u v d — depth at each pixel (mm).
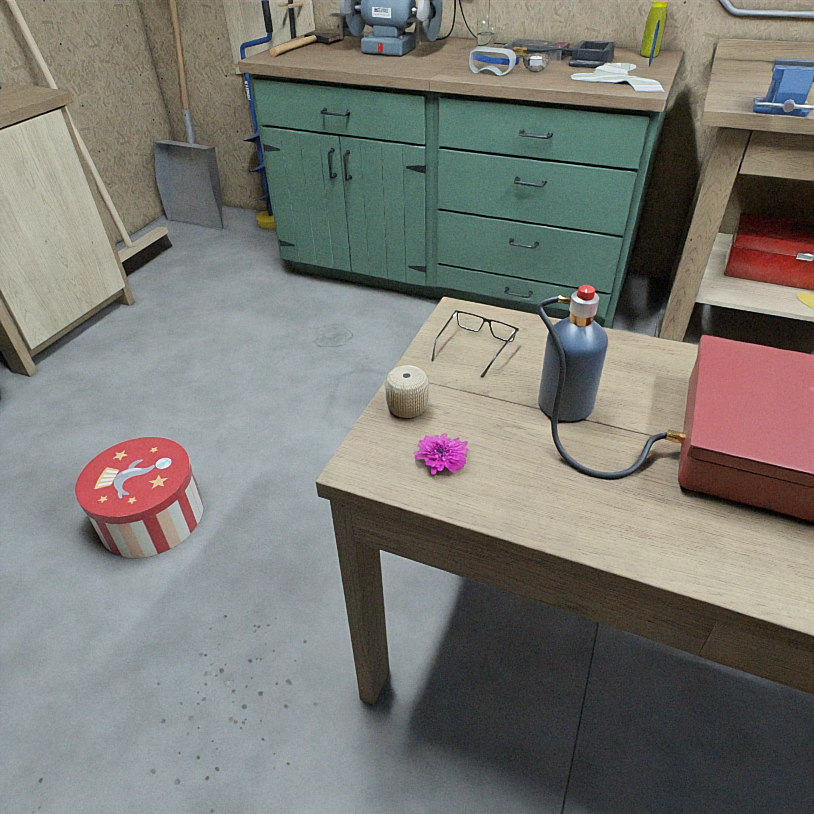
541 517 933
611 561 874
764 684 1488
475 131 2204
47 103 2210
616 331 1296
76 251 2458
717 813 1293
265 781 1347
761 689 1479
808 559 873
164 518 1732
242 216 3495
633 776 1344
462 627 1605
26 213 2234
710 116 1877
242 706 1466
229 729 1428
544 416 1102
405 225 2537
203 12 2965
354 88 2282
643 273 2929
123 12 2999
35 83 2681
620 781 1337
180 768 1370
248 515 1891
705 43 2321
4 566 1772
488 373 1197
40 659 1564
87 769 1374
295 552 1787
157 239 3162
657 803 1307
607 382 1171
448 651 1557
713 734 1406
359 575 1132
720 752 1378
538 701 1463
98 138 3022
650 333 2577
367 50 2403
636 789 1326
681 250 2691
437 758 1375
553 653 1549
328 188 2567
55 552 1803
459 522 929
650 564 869
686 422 1032
